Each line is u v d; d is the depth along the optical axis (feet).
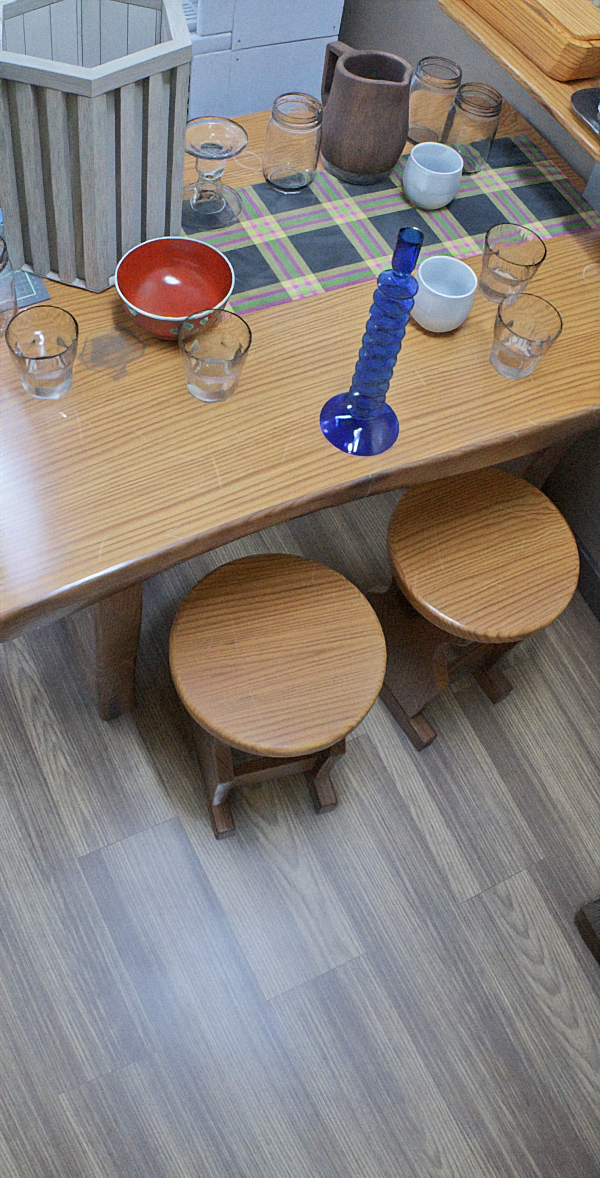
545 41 3.950
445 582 4.646
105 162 3.404
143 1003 4.932
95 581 3.376
